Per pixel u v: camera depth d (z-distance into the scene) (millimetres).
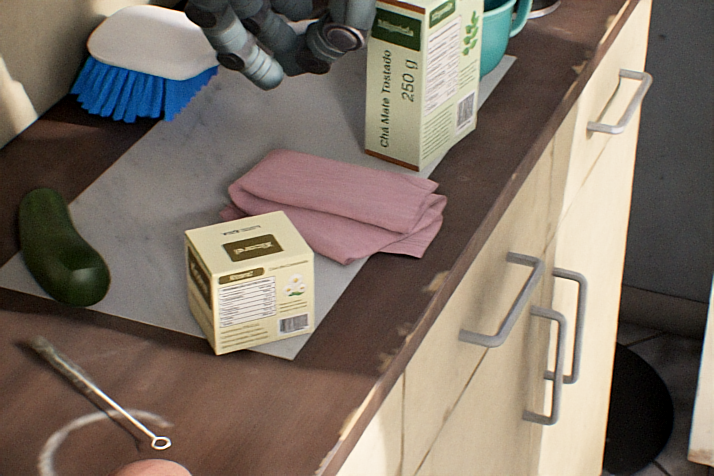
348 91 1501
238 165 1385
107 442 1078
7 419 1097
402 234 1282
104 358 1156
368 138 1390
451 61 1362
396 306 1212
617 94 1765
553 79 1527
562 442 1886
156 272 1246
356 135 1431
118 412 1104
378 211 1285
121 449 1072
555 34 1610
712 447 2196
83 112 1467
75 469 1054
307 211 1298
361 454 1156
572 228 1687
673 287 2627
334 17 1280
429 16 1305
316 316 1198
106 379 1135
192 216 1315
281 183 1324
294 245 1152
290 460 1063
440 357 1302
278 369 1146
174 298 1217
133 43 1431
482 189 1356
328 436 1084
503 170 1383
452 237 1293
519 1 1628
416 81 1334
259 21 1329
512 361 1551
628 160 1911
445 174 1377
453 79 1376
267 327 1162
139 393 1122
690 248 2579
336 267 1254
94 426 1091
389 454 1223
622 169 1886
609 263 1933
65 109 1471
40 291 1224
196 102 1482
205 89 1503
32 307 1208
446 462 1391
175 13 1486
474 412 1449
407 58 1328
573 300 1772
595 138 1703
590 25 1628
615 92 1753
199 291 1163
